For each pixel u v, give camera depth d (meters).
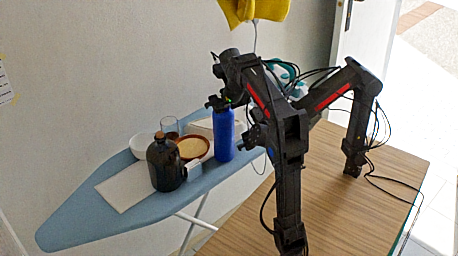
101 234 1.157
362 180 1.340
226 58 1.096
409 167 1.382
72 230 1.161
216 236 1.172
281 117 0.870
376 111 1.173
